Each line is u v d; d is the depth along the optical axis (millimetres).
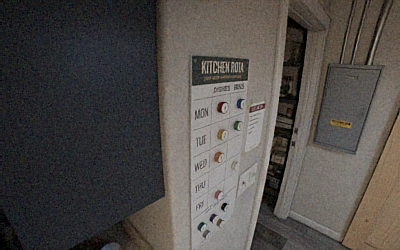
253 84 657
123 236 846
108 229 878
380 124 1327
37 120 252
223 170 631
